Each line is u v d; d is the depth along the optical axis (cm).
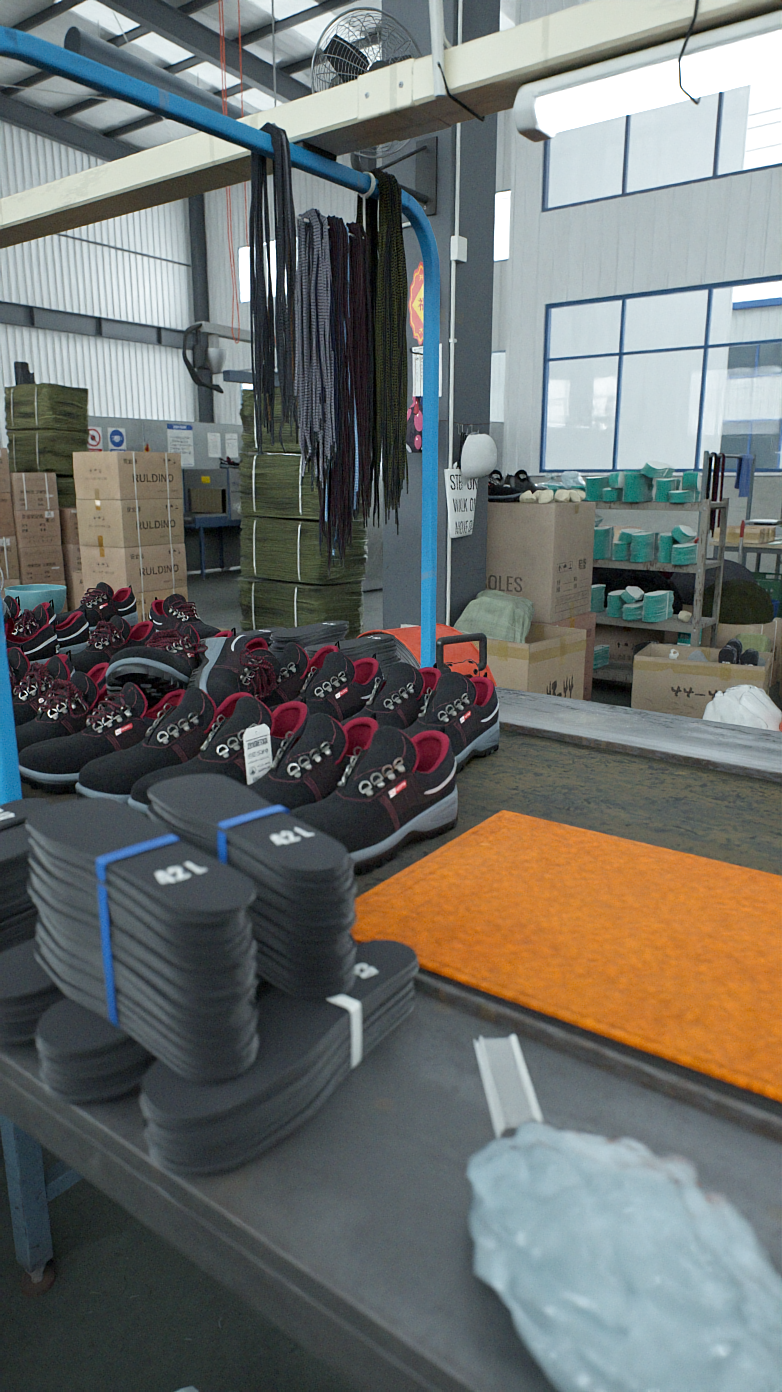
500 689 199.9
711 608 512.1
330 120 131.9
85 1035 68.2
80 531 604.4
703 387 977.1
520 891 101.7
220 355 759.5
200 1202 59.3
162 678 144.7
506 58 114.3
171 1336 129.9
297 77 1864.7
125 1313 133.5
